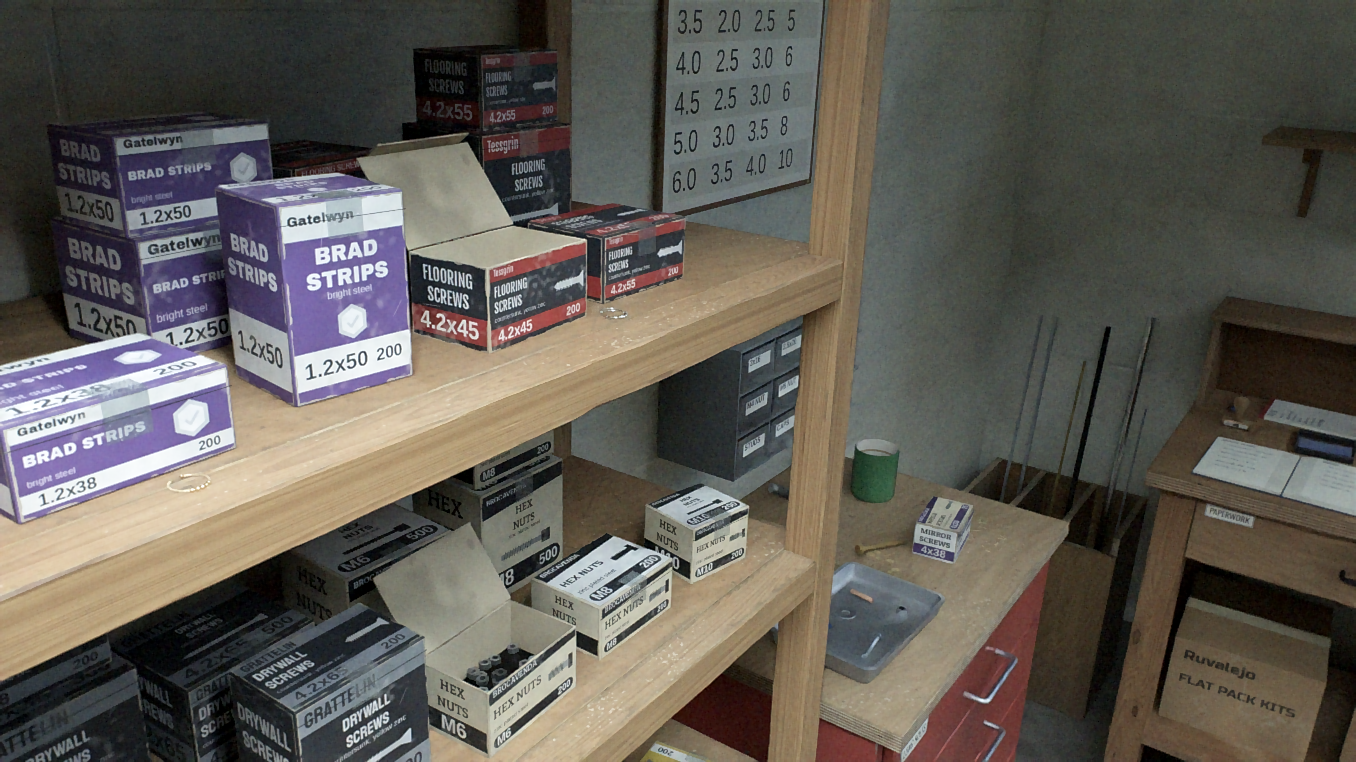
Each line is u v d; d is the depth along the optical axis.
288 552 0.957
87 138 0.681
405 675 0.795
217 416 0.581
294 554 0.951
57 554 0.484
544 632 0.953
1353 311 2.536
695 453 1.633
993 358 3.062
